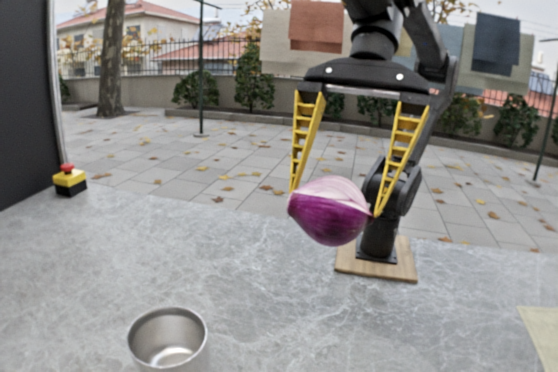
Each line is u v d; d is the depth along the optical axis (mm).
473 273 504
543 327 354
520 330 360
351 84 320
